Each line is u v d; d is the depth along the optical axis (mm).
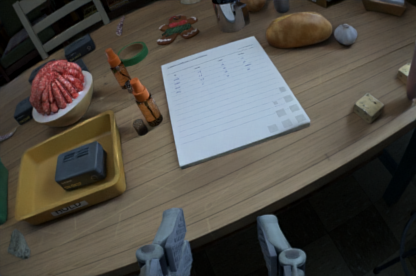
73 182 465
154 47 712
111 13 2701
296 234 1066
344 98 472
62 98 521
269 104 491
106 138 542
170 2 876
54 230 442
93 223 435
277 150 442
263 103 496
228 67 577
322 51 560
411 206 980
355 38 531
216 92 540
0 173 522
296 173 410
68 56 766
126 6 2711
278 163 427
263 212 403
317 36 550
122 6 2680
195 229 394
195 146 473
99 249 403
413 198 997
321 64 536
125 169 489
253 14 707
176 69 613
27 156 524
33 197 491
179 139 490
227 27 660
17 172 558
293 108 472
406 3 626
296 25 540
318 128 448
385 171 1114
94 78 697
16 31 2329
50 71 514
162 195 440
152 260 137
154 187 453
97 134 546
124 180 461
